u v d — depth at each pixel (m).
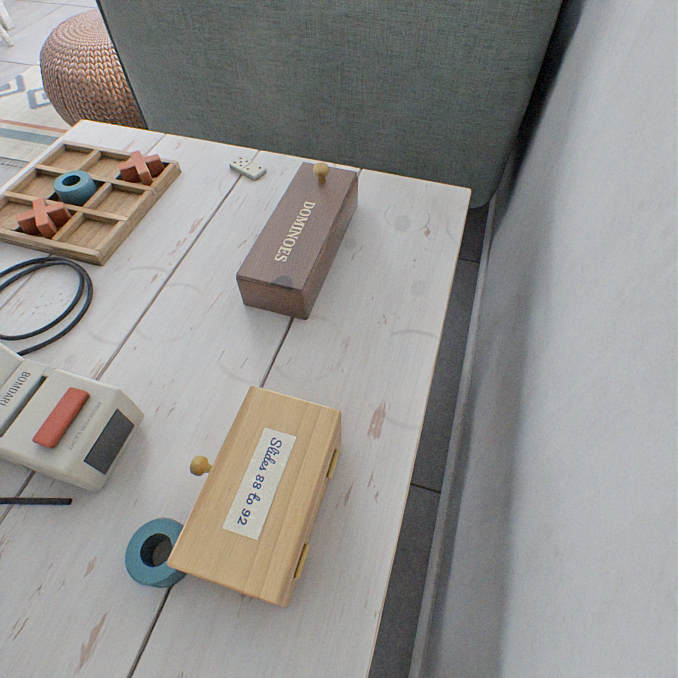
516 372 0.504
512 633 0.318
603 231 0.340
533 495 0.349
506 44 0.667
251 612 0.294
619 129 0.359
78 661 0.278
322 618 0.293
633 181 0.306
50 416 0.308
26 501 0.330
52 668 0.275
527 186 0.740
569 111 0.559
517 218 0.762
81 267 0.461
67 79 1.140
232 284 0.462
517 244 0.701
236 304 0.446
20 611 0.293
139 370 0.402
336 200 0.467
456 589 0.523
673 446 0.192
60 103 1.202
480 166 0.845
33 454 0.299
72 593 0.300
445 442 0.830
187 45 0.806
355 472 0.349
